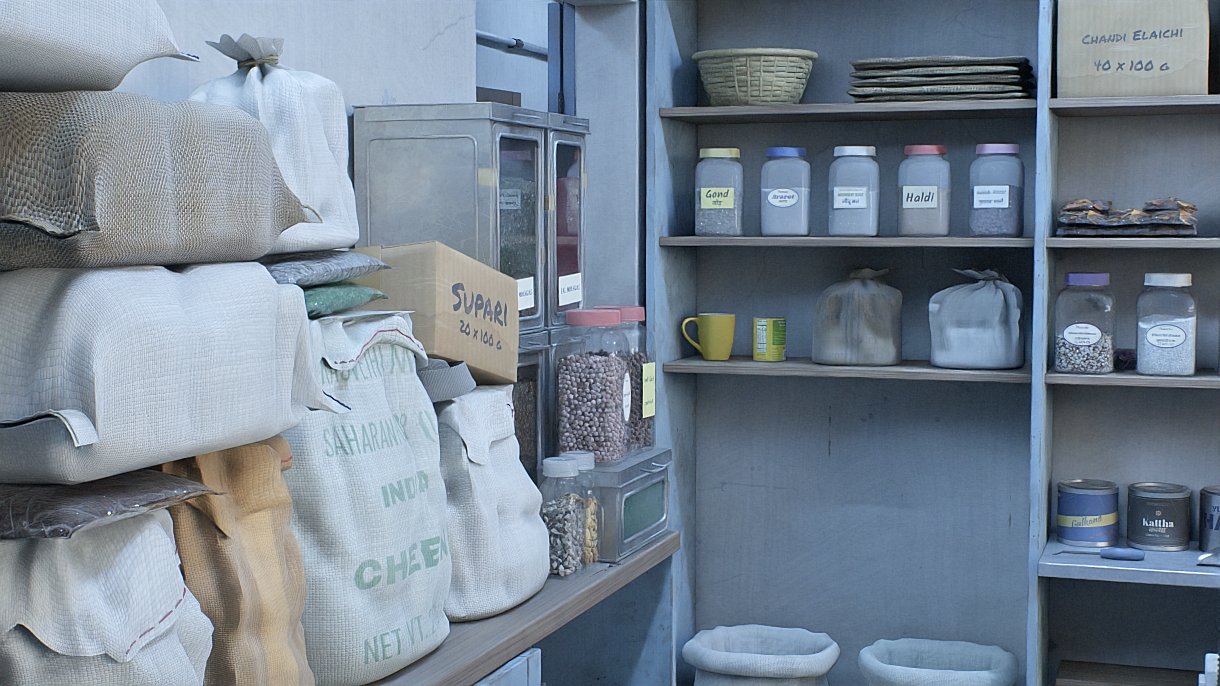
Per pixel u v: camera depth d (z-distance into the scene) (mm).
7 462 1373
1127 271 3730
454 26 2775
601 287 3772
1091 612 3808
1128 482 3761
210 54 2081
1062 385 3793
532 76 6833
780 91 3720
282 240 1831
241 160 1551
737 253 4022
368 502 1805
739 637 4002
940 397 3886
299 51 2291
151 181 1413
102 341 1346
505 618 2129
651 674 2750
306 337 1668
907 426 3916
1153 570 3409
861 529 3970
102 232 1372
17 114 1390
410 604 1874
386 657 1805
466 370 2100
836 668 4014
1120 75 3425
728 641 3995
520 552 2176
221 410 1480
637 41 3706
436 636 1929
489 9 6393
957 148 3833
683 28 3893
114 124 1384
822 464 3990
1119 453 3763
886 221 3898
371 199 2413
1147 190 3704
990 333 3611
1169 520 3583
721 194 3732
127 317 1370
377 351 1912
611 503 2466
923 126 3855
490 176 2351
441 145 2372
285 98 1844
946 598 3915
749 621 4078
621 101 3725
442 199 2377
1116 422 3760
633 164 3726
